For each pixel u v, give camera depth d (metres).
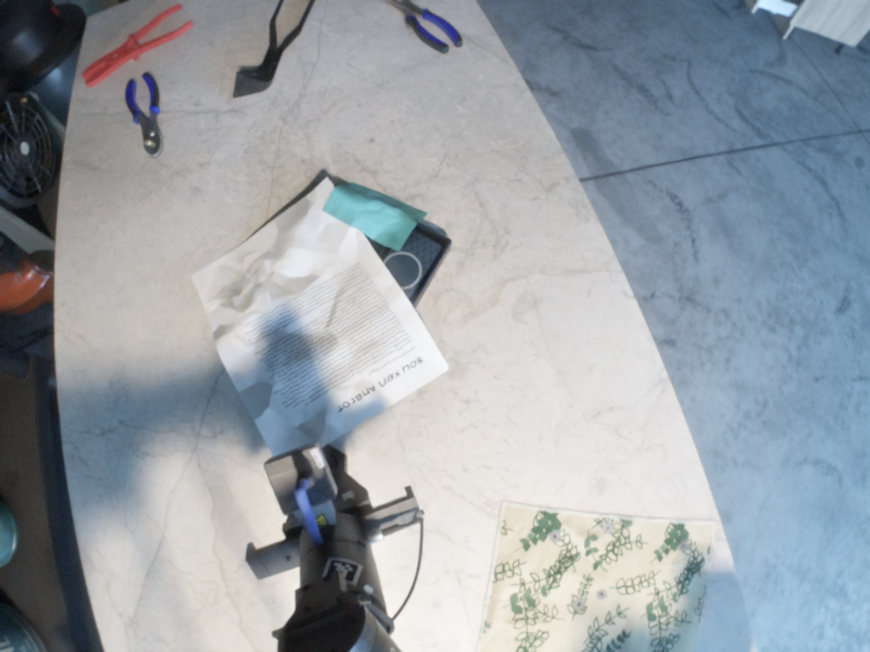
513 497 0.496
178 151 0.633
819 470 1.198
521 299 0.571
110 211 0.598
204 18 0.736
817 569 1.095
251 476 0.493
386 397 0.506
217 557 0.462
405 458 0.507
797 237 1.470
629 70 1.690
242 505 0.482
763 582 1.090
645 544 0.478
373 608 0.249
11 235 0.829
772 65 1.787
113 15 0.752
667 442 0.518
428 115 0.660
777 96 1.714
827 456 1.212
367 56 0.699
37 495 0.667
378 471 0.501
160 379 0.524
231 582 0.453
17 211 0.912
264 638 0.435
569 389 0.537
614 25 1.784
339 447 0.508
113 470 0.485
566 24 1.766
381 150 0.637
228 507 0.481
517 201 0.616
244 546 0.468
